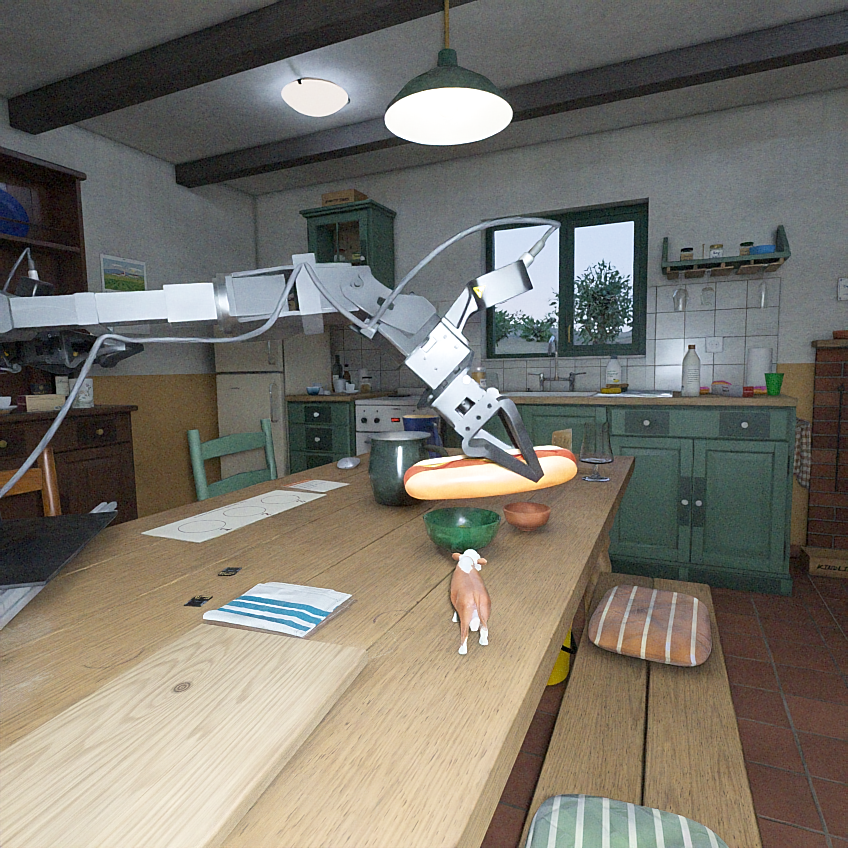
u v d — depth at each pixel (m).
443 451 1.224
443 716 0.491
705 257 3.090
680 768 0.853
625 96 2.570
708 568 2.678
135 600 0.753
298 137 3.226
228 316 0.419
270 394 3.575
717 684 1.074
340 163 3.665
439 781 0.414
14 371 0.825
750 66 2.329
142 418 3.461
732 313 3.055
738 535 2.599
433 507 1.224
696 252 3.106
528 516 1.007
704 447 2.623
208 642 0.595
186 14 2.108
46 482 1.251
